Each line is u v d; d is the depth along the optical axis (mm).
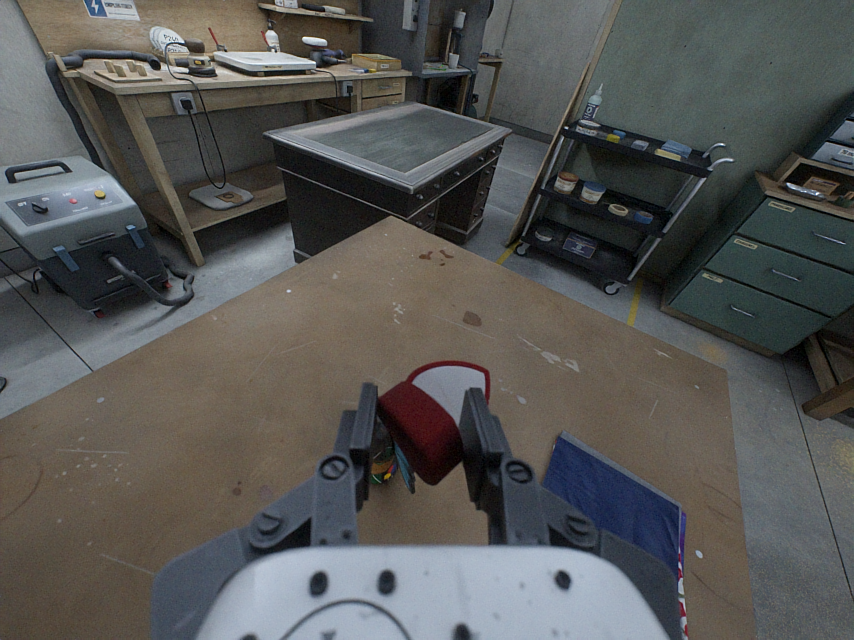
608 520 424
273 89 1736
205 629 62
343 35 2483
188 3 1679
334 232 1645
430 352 596
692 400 599
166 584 78
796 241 1593
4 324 1416
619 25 1821
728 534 437
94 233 1300
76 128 1416
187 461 411
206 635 61
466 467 138
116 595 317
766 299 1781
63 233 1224
